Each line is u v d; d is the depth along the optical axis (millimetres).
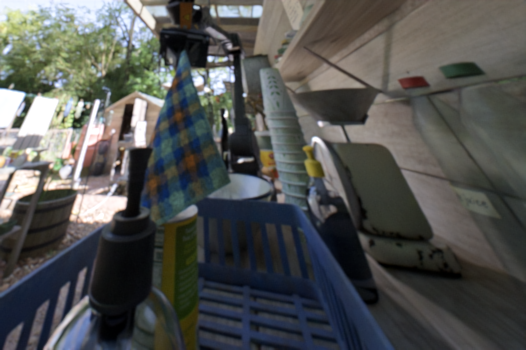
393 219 318
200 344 187
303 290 242
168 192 192
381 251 298
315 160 332
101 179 4419
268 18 1594
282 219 282
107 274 80
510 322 210
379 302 235
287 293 246
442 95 341
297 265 298
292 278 249
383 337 105
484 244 310
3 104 2130
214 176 193
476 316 217
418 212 317
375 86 498
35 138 2431
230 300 235
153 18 2707
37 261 1693
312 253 235
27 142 2330
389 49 439
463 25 296
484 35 274
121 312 74
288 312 219
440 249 285
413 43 380
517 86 249
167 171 205
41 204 1905
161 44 372
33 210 1747
